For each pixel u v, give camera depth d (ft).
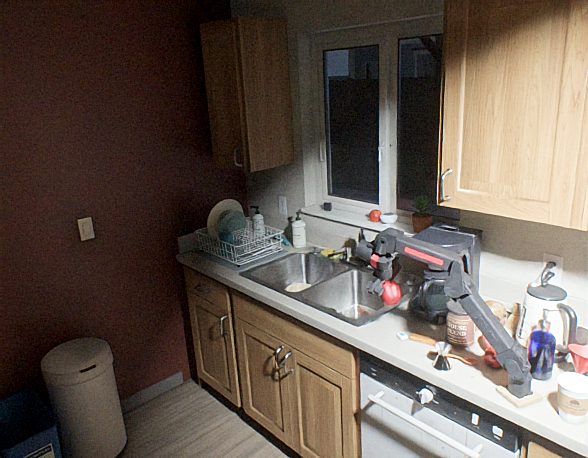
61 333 8.293
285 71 8.466
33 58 7.244
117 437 8.163
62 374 7.376
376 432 6.112
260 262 8.352
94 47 7.794
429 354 5.416
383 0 6.797
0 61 6.971
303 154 8.809
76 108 7.782
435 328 5.942
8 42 6.994
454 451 5.228
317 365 6.666
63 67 7.543
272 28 8.110
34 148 7.479
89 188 8.156
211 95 8.587
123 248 8.764
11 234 7.486
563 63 4.351
